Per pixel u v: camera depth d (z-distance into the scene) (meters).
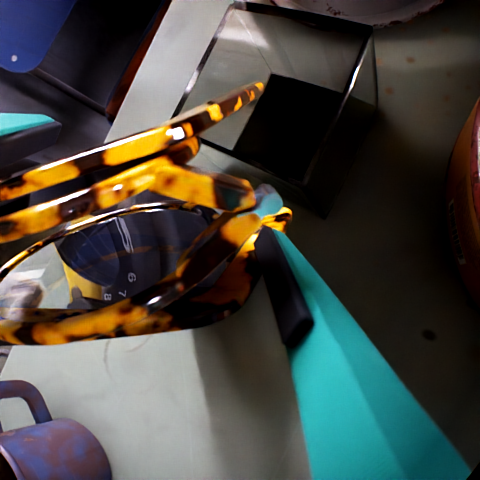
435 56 0.169
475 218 0.106
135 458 0.228
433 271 0.152
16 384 0.259
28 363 0.314
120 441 0.239
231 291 0.060
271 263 0.058
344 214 0.189
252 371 0.200
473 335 0.133
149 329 0.058
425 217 0.160
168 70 0.294
